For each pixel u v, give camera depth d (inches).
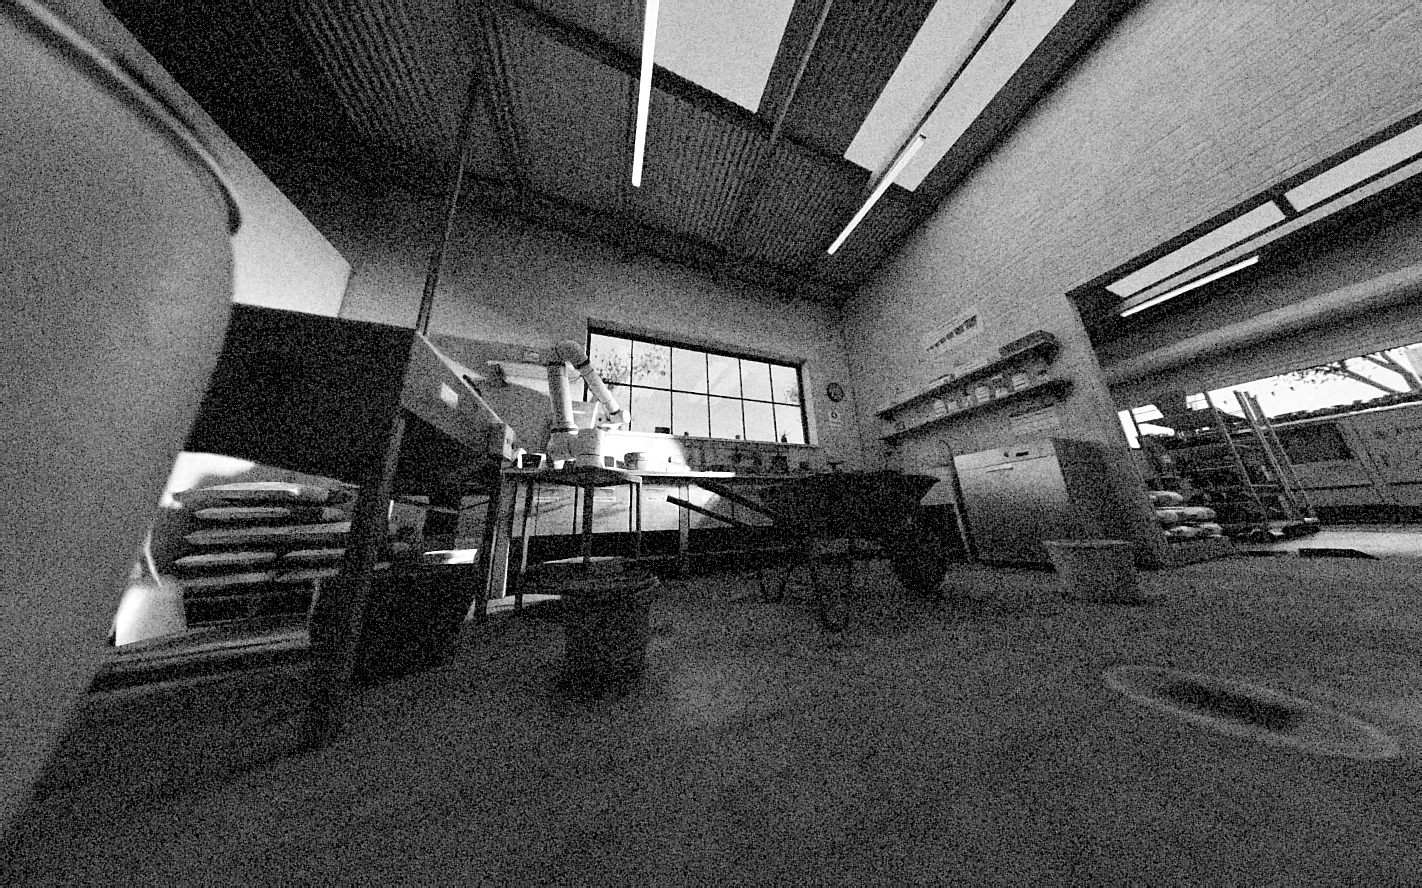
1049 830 15.00
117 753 23.65
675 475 97.88
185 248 14.29
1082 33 91.65
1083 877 13.01
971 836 14.87
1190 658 31.40
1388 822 14.70
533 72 92.31
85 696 33.28
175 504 64.37
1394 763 17.96
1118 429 86.33
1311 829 14.54
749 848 14.75
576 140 108.00
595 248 140.66
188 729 26.40
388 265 109.09
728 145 112.09
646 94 88.59
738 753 20.93
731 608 57.81
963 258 125.34
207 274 15.29
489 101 91.85
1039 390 99.31
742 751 21.10
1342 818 14.98
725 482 104.92
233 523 68.25
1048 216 101.17
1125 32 87.24
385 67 89.39
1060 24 89.74
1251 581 61.60
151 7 77.64
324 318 30.42
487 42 86.24
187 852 15.70
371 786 19.43
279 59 86.94
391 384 30.89
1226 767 18.17
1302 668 28.62
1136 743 20.32
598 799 17.80
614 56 88.68
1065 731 21.71
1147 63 83.35
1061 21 89.32
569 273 133.11
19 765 11.05
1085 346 92.59
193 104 64.39
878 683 29.13
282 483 72.27
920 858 14.00
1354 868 12.93
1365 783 16.77
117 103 12.79
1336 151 60.89
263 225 78.12
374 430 29.11
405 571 45.20
